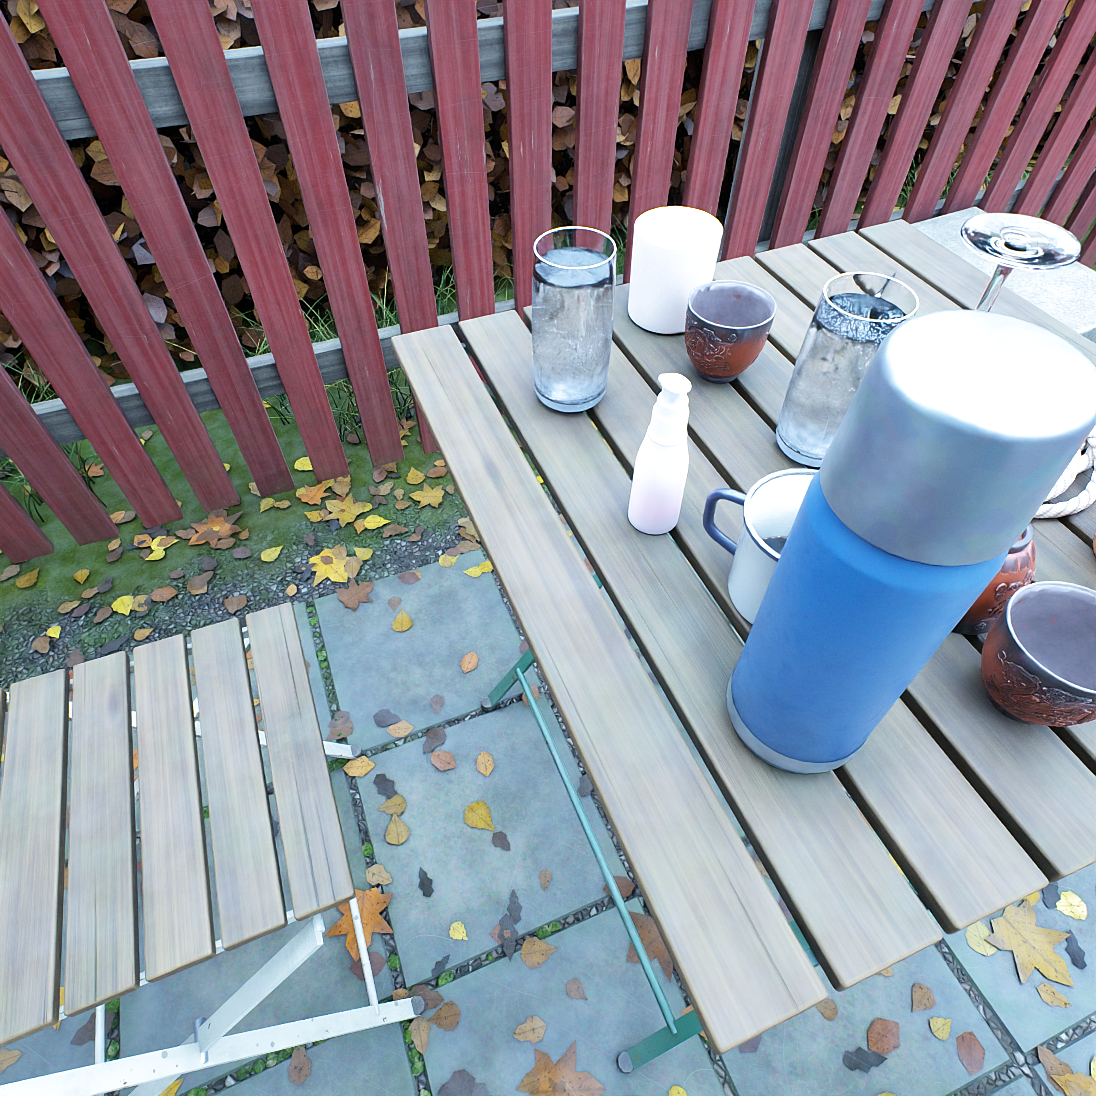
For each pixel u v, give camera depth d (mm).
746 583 467
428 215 1794
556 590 508
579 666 469
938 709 449
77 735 729
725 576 516
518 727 1223
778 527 508
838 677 334
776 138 1345
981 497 243
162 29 910
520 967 996
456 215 1216
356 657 1312
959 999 973
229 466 1630
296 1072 925
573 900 1050
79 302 1731
